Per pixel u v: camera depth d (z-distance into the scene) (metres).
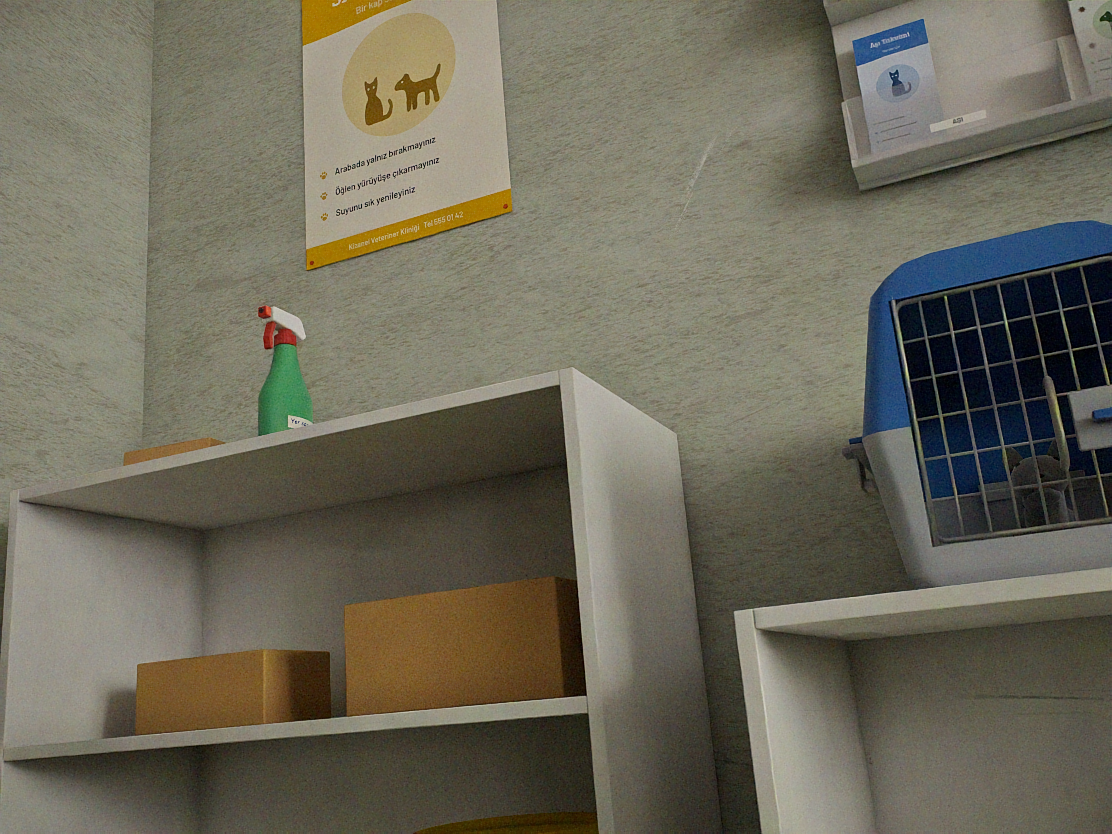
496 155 1.760
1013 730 1.244
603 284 1.625
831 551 1.395
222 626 1.768
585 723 1.466
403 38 1.903
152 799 1.621
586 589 1.108
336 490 1.606
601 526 1.162
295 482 1.531
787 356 1.478
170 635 1.717
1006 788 1.234
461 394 1.225
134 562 1.675
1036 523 0.963
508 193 1.733
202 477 1.455
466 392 1.223
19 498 1.499
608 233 1.641
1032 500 0.931
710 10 1.651
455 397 1.228
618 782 1.072
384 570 1.658
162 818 1.632
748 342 1.506
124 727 1.597
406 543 1.652
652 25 1.690
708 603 1.449
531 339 1.658
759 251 1.529
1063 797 1.209
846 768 1.176
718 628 1.435
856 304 1.452
